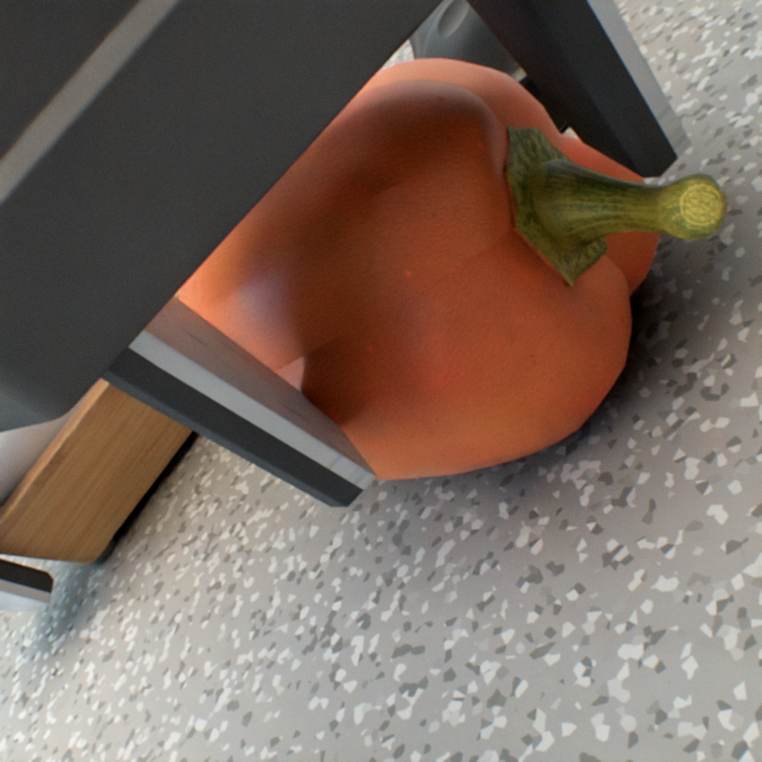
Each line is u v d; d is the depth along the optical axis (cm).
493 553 19.7
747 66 23.6
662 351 19.9
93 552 30.2
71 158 10.6
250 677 22.5
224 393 14.5
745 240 20.2
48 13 10.0
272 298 17.5
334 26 11.1
